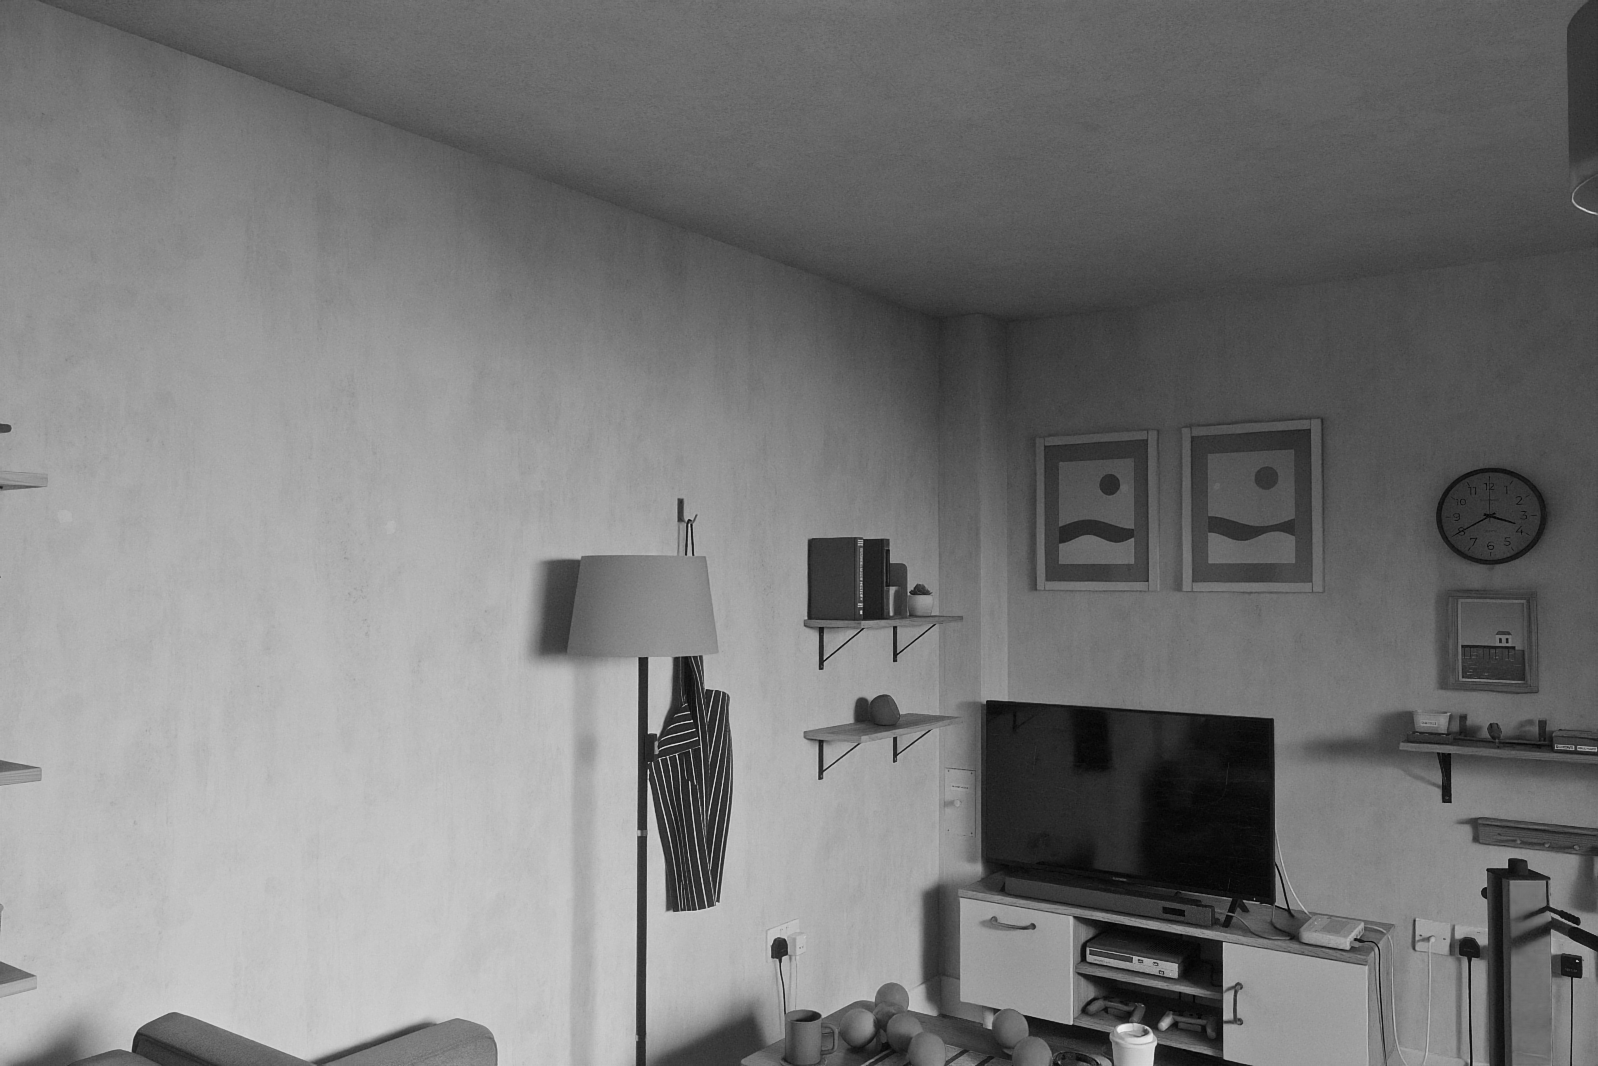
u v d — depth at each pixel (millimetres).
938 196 2892
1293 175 2735
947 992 4148
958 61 2135
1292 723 3743
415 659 2473
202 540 2120
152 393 2054
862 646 3826
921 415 4147
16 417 1885
